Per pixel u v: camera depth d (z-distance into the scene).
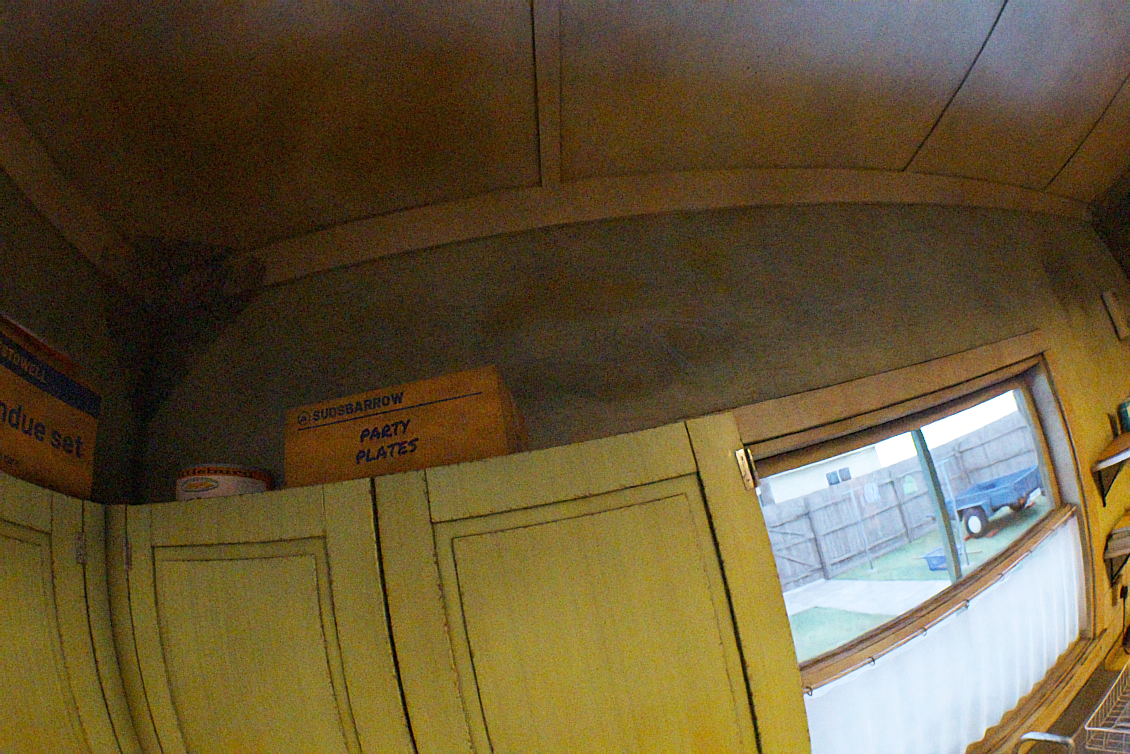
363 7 0.493
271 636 0.376
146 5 0.306
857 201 1.050
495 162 0.861
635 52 0.669
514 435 0.588
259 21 0.446
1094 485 0.709
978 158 0.968
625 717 0.358
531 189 0.945
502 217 0.970
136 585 0.376
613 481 0.451
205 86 0.503
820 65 0.705
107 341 0.695
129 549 0.393
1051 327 0.922
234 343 0.873
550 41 0.621
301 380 0.838
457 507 0.439
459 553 0.422
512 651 0.385
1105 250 1.151
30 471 0.298
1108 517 0.660
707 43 0.660
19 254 0.398
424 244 0.958
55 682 0.188
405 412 0.522
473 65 0.644
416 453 0.503
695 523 0.439
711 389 0.836
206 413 0.806
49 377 0.363
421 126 0.737
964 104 0.765
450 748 0.340
